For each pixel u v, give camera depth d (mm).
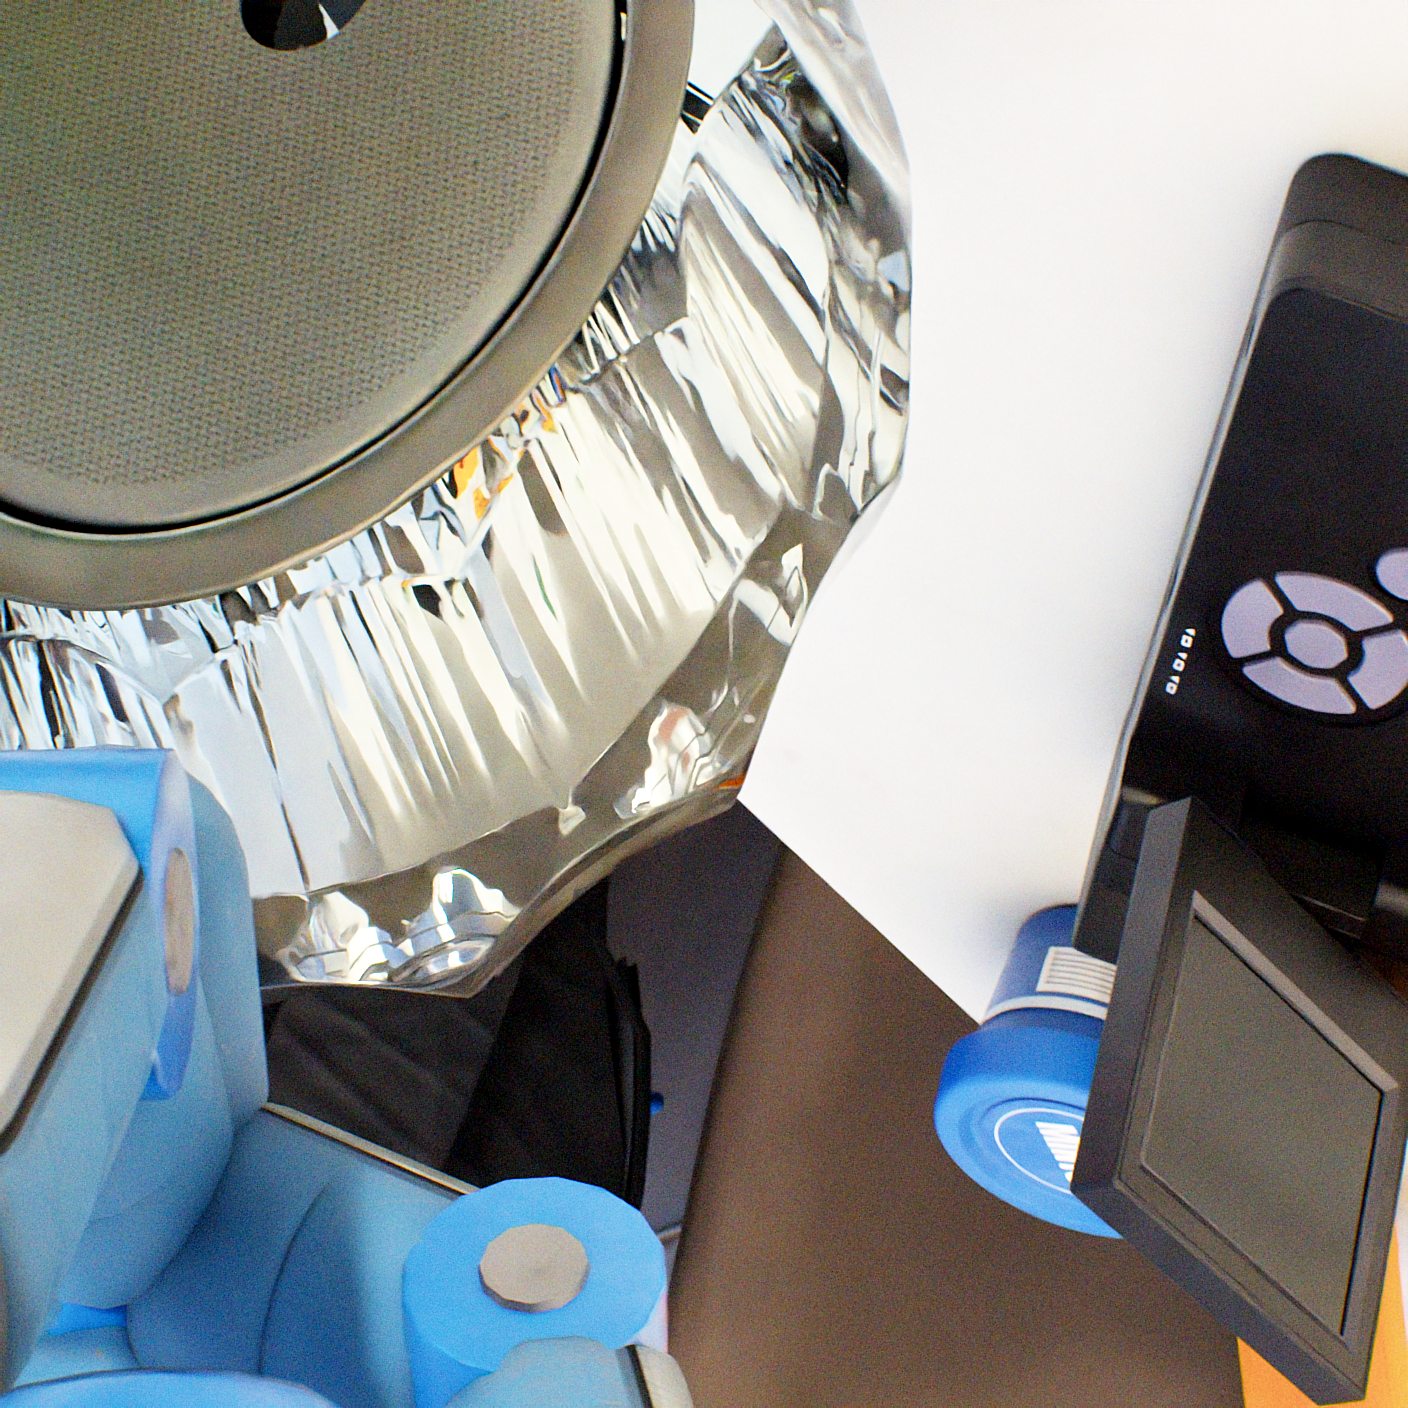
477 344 291
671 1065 1121
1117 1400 812
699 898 1147
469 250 296
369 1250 194
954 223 413
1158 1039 420
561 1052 840
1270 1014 438
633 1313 188
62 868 162
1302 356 378
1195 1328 838
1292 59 369
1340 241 371
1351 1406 551
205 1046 192
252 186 308
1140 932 430
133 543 289
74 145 318
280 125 311
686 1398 184
